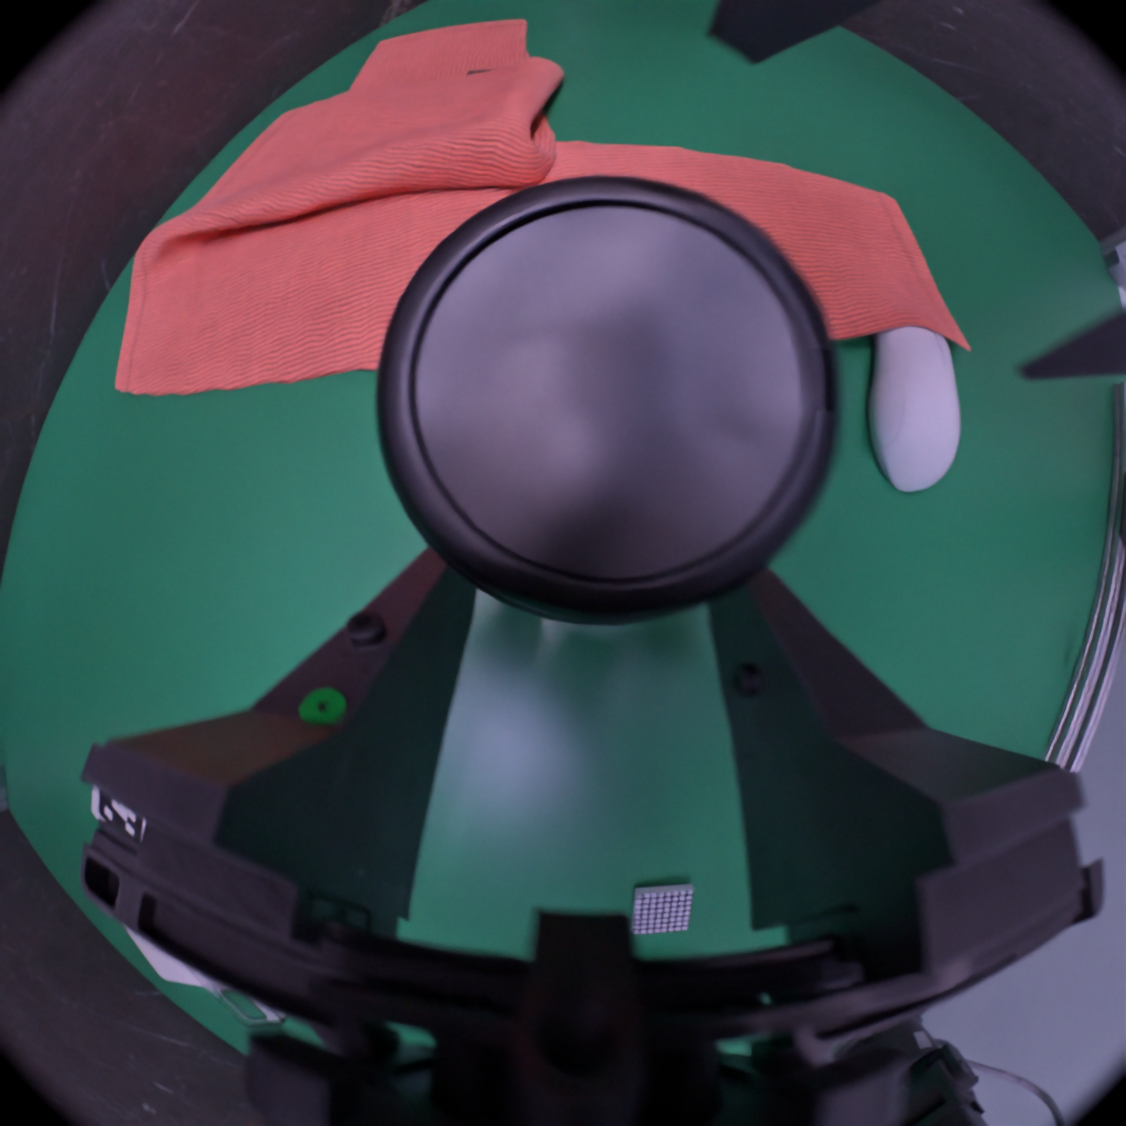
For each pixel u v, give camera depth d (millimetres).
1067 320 245
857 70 248
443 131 201
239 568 236
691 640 237
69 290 191
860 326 224
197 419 237
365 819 61
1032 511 241
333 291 235
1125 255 209
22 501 235
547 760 236
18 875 176
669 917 224
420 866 234
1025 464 241
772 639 70
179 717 234
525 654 237
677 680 237
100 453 236
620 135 242
